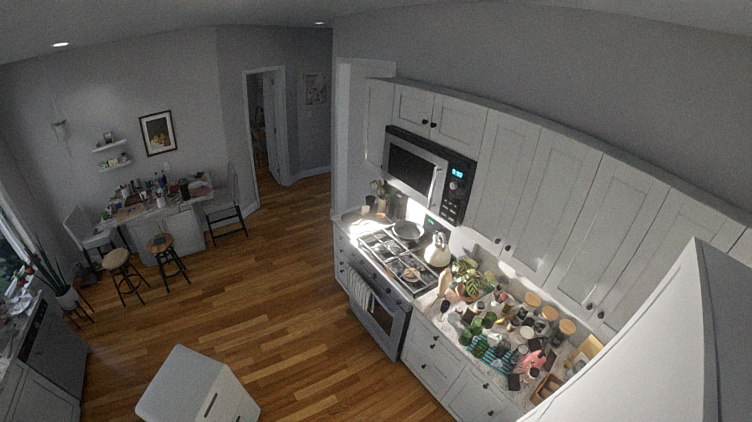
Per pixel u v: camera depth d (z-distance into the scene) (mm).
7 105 1401
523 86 1356
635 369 317
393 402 1941
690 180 733
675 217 647
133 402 1513
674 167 786
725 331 176
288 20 2913
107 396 1469
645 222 755
